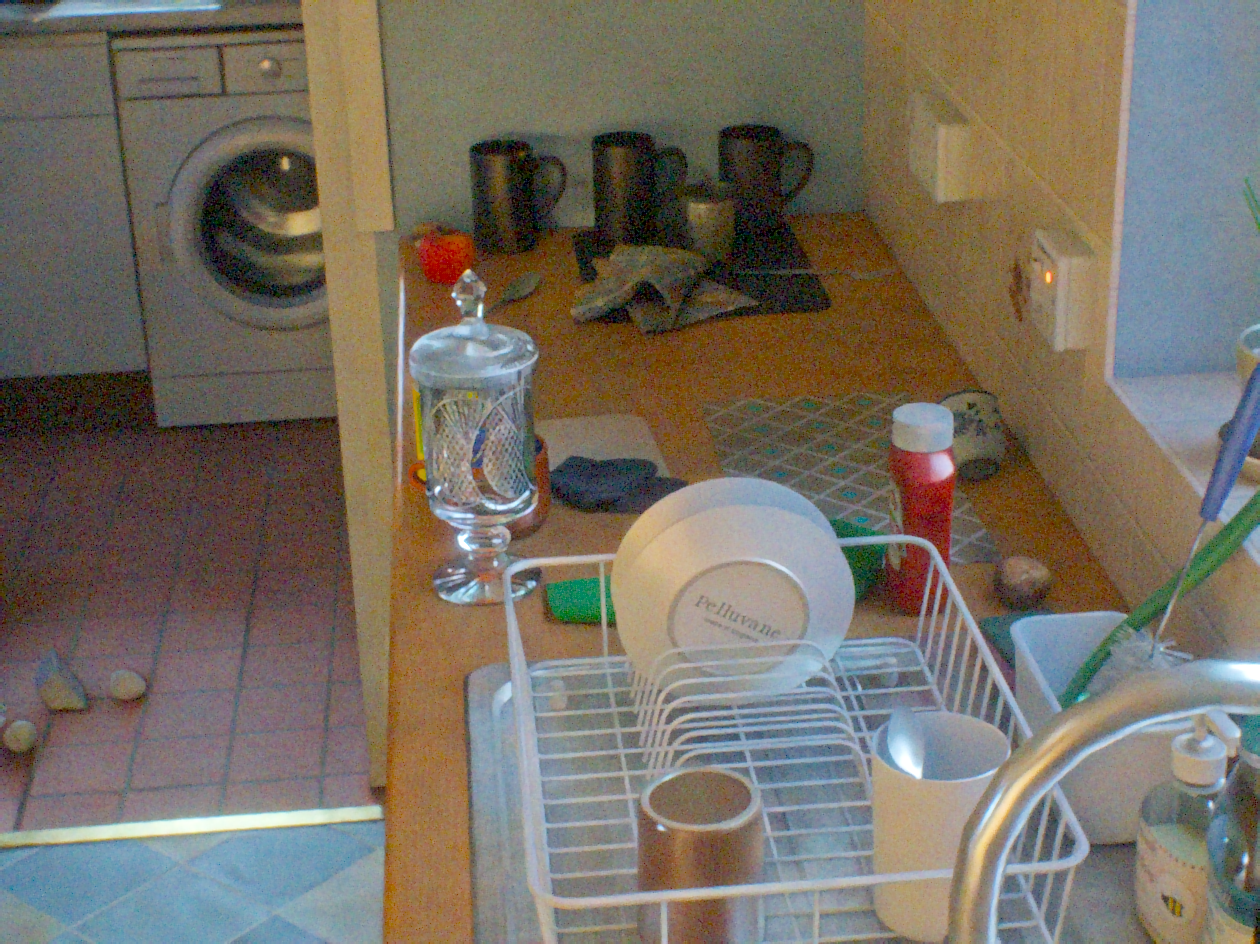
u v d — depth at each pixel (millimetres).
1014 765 967
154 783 3335
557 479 2040
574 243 2760
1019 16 2024
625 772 1545
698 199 2617
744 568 1549
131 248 4474
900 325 2453
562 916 1428
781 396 2262
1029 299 2051
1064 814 1328
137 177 4430
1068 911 1404
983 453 2016
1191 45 1720
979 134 2205
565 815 1541
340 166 2833
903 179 2592
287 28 4361
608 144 2756
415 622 1811
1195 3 1707
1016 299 2097
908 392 2262
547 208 2744
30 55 4301
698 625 1570
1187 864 1316
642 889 1340
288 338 4595
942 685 1699
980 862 978
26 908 3036
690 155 2821
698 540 1543
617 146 2687
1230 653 1560
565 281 2633
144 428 4688
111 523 4233
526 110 2777
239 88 4374
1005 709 1644
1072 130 1874
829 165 2843
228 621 3832
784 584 1559
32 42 4310
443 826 1522
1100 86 1786
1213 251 1791
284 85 4380
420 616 1821
